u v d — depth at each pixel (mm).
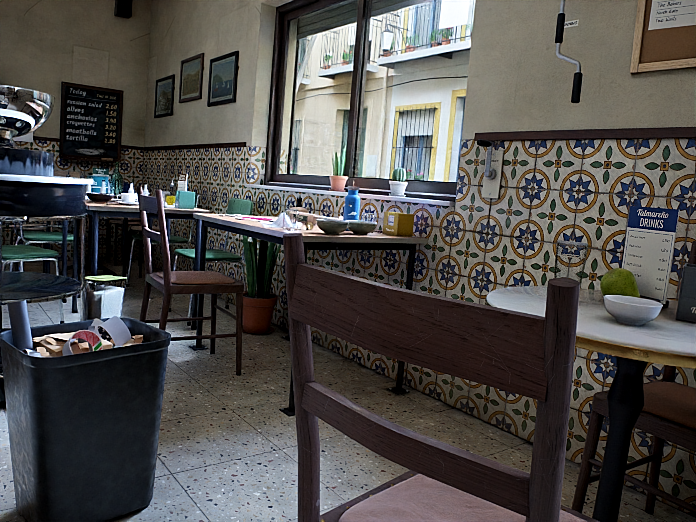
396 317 575
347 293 629
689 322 1057
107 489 1467
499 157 2342
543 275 2197
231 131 4358
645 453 1881
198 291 2596
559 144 2132
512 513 859
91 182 2377
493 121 2378
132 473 1518
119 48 5757
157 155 5721
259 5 3988
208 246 4726
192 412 2281
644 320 971
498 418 2377
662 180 1830
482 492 552
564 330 466
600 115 1998
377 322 593
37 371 1296
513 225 2307
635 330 944
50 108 2298
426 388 2716
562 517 861
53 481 1355
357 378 2877
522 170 2267
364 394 2656
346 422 675
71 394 1344
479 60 2431
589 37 2023
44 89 5407
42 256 3224
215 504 1638
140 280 5030
